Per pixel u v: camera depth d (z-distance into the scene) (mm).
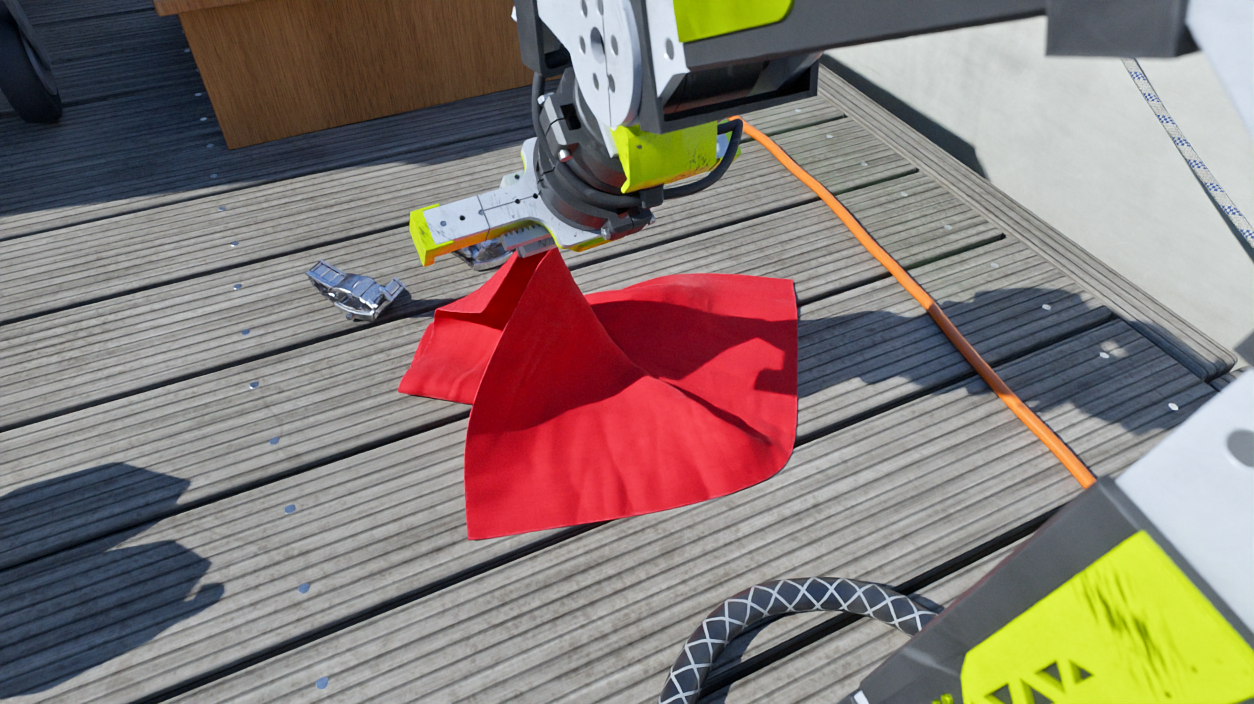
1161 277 1060
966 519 524
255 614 467
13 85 779
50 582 479
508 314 612
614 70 260
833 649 460
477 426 529
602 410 578
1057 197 1153
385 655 451
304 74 811
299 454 550
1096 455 564
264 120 822
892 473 549
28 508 515
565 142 319
